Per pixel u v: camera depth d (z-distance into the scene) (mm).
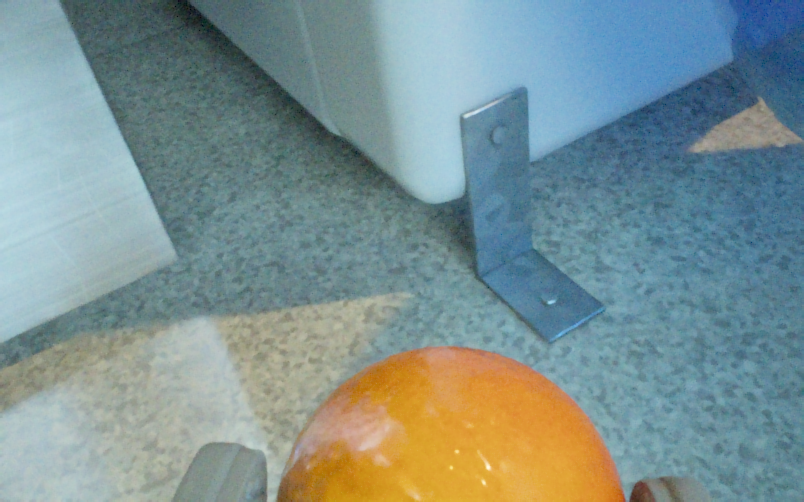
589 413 262
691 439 249
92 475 270
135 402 293
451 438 106
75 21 614
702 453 245
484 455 105
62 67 261
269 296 330
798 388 259
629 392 267
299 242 356
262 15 355
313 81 332
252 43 394
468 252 335
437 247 340
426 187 285
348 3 257
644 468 243
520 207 307
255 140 433
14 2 243
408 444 106
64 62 261
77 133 276
